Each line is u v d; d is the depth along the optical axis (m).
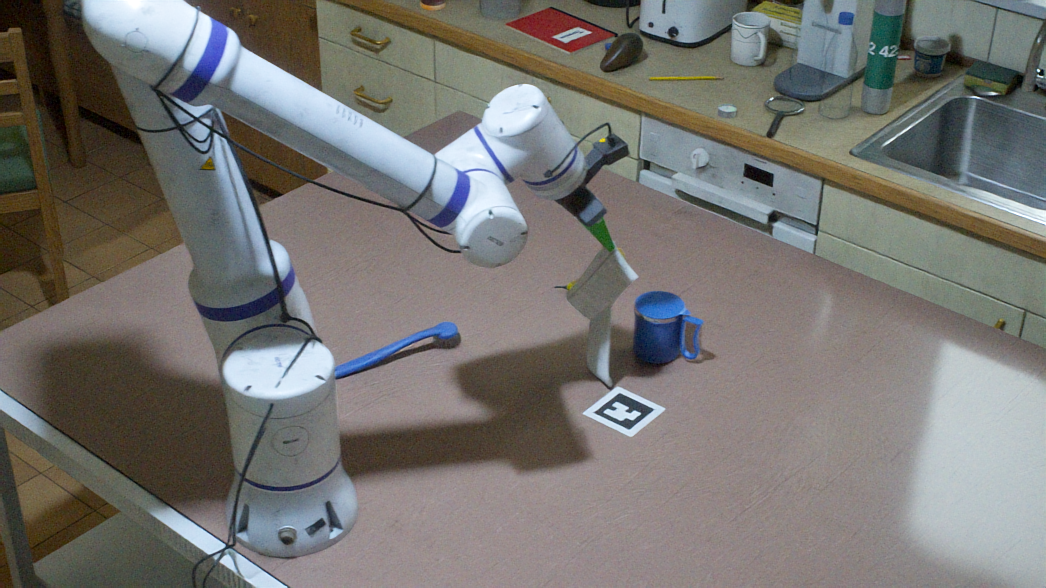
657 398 2.680
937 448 2.572
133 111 2.176
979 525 2.416
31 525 3.531
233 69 2.018
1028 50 3.353
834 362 2.771
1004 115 3.298
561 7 3.713
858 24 3.294
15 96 5.336
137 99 2.151
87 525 3.533
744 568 2.332
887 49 3.168
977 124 3.346
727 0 3.547
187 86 2.003
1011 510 2.445
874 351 2.800
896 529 2.406
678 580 2.310
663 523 2.414
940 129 3.329
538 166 2.370
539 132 2.329
